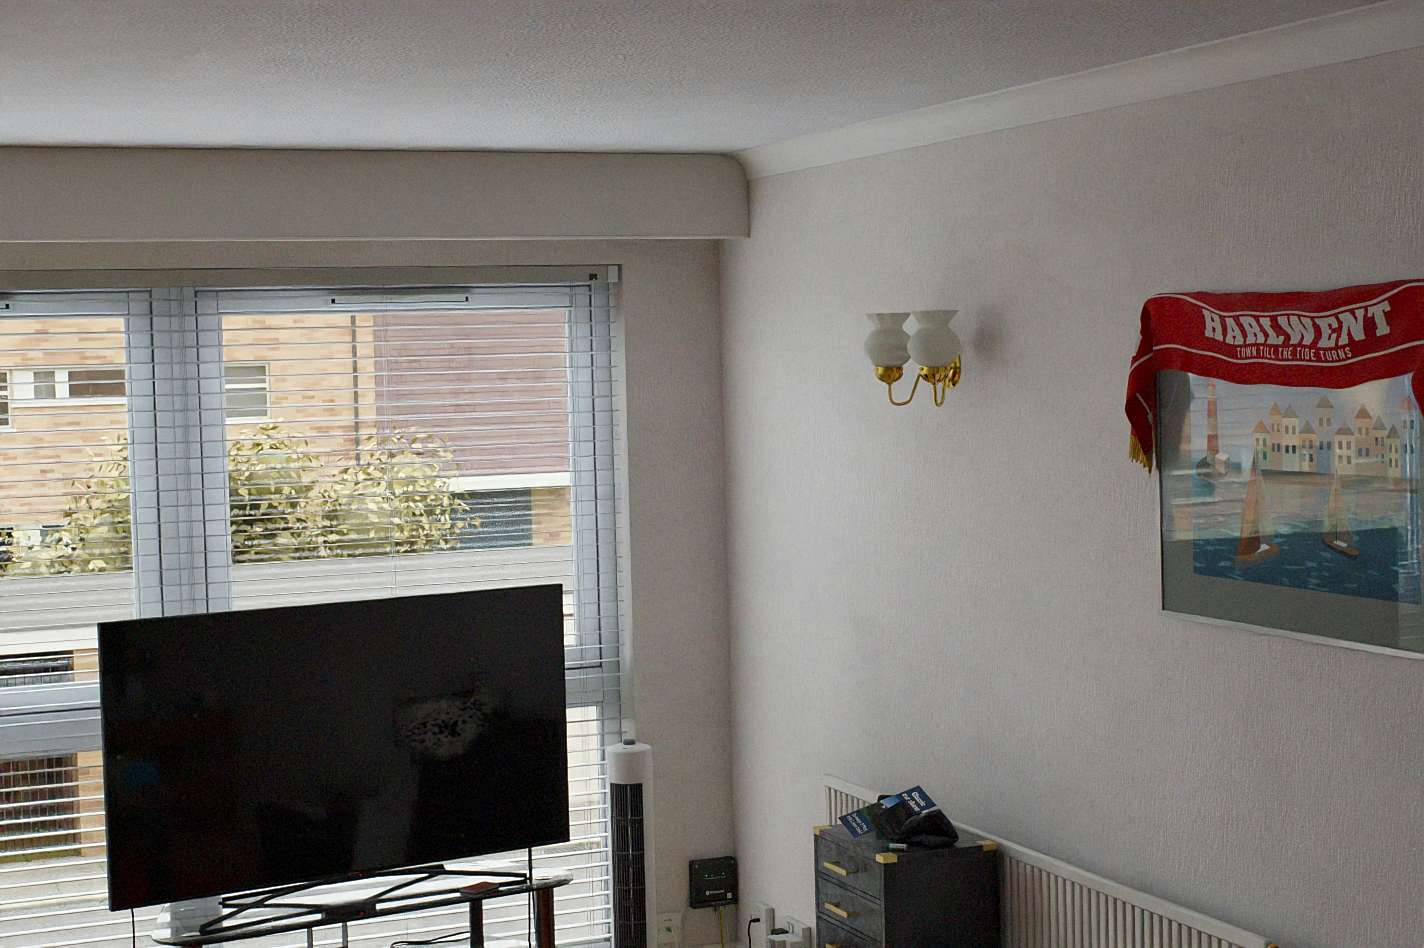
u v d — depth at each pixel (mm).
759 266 6395
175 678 5396
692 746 6691
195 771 5429
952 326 5372
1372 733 4017
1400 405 3884
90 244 5963
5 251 5880
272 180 5913
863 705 5905
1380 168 3930
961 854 5032
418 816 5740
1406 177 3869
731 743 6740
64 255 5938
